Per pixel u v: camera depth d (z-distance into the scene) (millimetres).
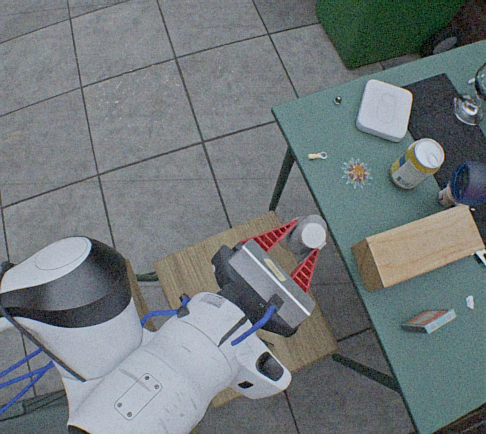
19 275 289
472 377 600
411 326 587
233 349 329
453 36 1474
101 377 315
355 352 1289
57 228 1417
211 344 318
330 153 717
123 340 320
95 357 303
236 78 1594
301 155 715
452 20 1616
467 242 577
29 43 1670
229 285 398
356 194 694
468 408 585
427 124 730
